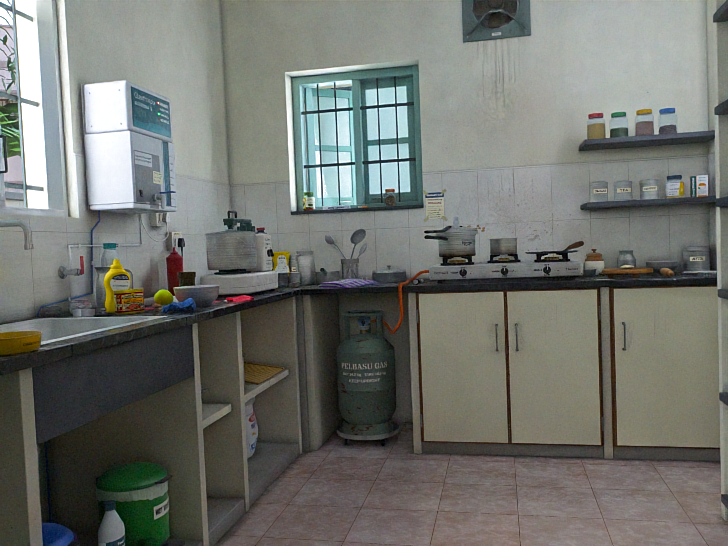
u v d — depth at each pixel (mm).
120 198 2590
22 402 1425
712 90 3370
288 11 3911
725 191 2315
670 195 3366
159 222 3112
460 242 3308
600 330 3067
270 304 3330
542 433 3128
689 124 3479
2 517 1448
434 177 3769
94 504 2335
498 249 3433
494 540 2292
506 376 3150
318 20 3875
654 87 3506
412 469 3051
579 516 2461
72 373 1595
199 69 3684
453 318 3190
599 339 3051
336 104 4022
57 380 1541
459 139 3736
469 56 3701
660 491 2669
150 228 3097
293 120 4062
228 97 4018
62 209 2557
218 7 3966
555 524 2401
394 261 3843
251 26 3964
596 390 3065
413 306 3246
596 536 2291
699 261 3358
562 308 3079
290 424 3340
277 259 3685
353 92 3973
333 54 3866
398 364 3877
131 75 2991
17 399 1424
